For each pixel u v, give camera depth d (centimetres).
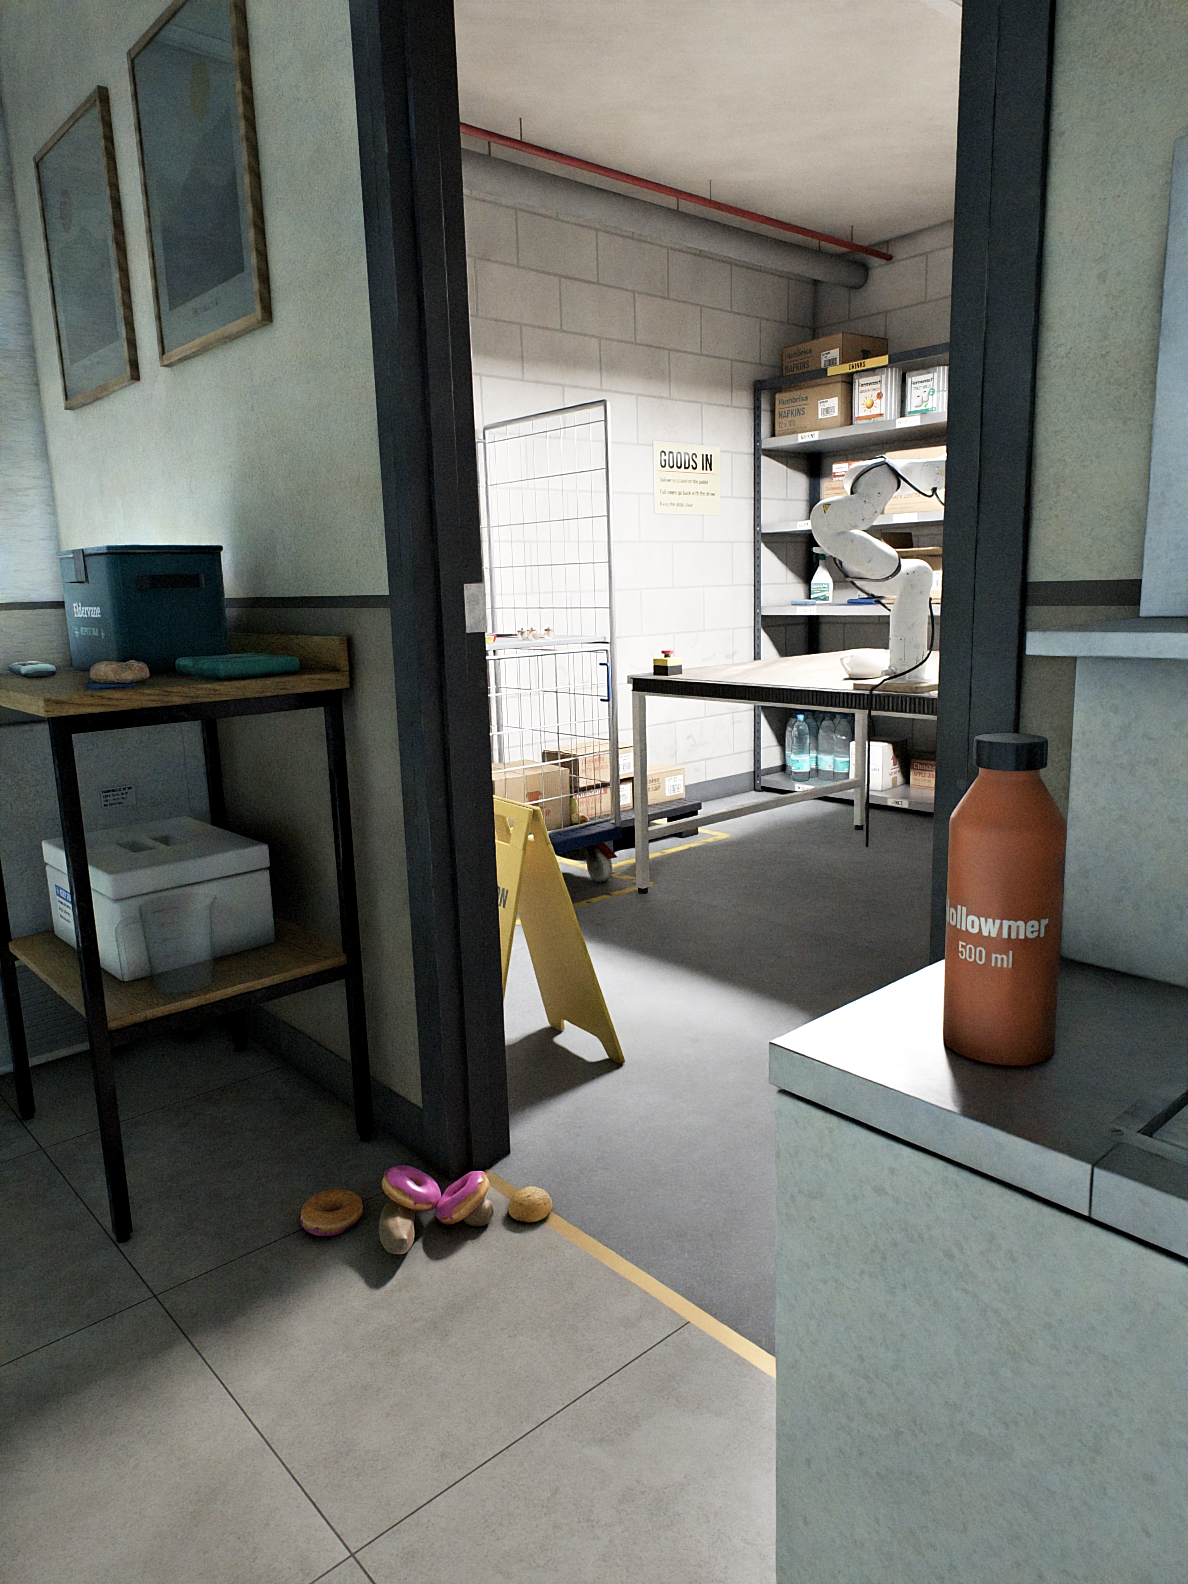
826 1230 69.8
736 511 495.7
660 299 448.5
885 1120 64.8
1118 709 78.2
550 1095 221.3
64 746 160.3
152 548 191.4
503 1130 197.4
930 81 327.2
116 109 231.7
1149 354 86.9
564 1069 232.9
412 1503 124.4
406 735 179.1
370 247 165.5
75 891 163.9
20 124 278.0
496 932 190.5
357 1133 205.7
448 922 183.3
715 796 510.2
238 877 198.7
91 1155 203.6
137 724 167.2
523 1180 190.2
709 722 501.4
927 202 433.9
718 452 482.2
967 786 103.3
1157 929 78.5
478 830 185.1
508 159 376.2
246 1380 144.5
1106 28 85.8
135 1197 188.9
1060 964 83.2
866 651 307.2
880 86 329.4
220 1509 124.5
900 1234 65.3
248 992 185.7
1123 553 90.6
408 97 159.5
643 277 440.8
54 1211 185.5
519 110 337.8
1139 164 85.4
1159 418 85.5
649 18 285.2
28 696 161.9
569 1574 115.0
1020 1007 65.4
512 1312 156.1
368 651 186.7
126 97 226.9
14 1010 213.6
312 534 195.4
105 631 193.4
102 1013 168.8
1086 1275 56.6
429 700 175.2
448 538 172.2
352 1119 213.9
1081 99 87.9
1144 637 70.6
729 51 304.4
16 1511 125.3
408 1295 160.5
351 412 179.1
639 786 353.2
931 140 371.8
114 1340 153.1
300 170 179.6
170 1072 237.6
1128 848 79.1
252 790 232.5
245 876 199.5
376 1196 186.7
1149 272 86.0
